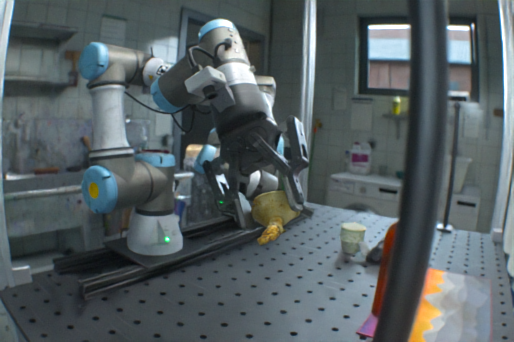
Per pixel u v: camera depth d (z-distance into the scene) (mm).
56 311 499
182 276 709
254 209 420
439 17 114
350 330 520
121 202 623
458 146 2580
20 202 1422
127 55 645
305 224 1150
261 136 422
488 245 909
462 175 2134
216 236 986
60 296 551
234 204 423
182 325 531
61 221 1615
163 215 736
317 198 3482
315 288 682
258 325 539
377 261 794
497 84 2297
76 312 510
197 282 687
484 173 2443
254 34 3438
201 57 487
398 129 2912
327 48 3276
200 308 583
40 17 1763
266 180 782
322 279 726
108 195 589
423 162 123
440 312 546
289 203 382
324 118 3370
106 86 607
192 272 734
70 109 2064
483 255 828
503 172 950
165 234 731
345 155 3190
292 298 638
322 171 3428
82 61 605
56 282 601
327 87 3320
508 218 927
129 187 632
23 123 1656
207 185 3059
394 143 2952
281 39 3592
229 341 488
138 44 2408
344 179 2685
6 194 1341
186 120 4305
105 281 590
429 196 123
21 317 453
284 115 3651
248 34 3364
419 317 537
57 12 1850
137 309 555
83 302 547
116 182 604
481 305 547
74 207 1672
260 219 413
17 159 1788
